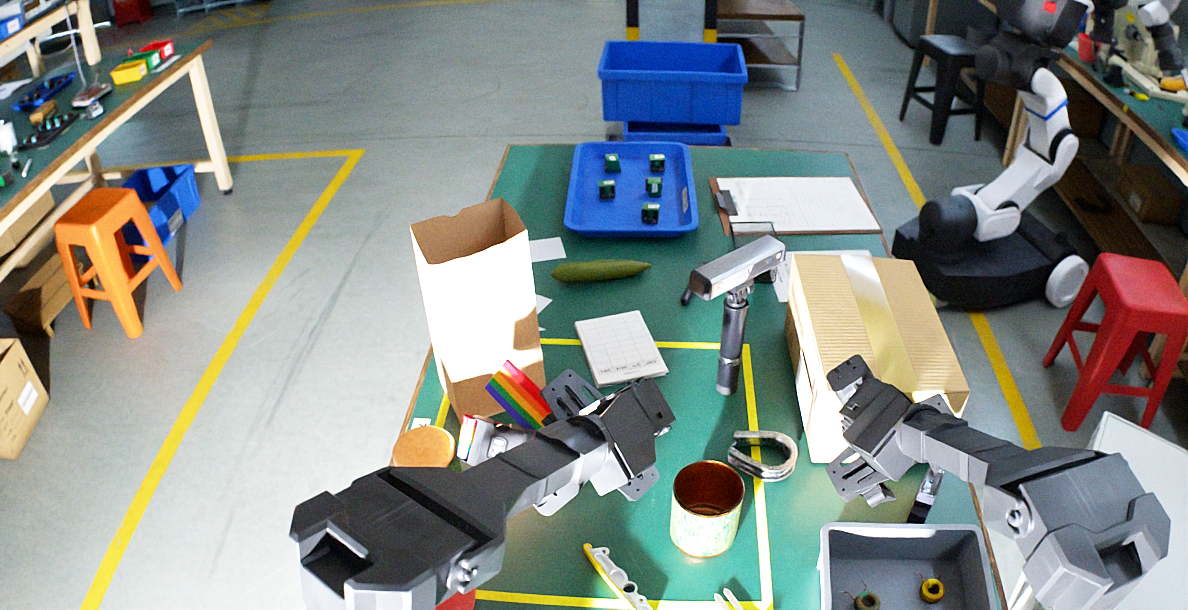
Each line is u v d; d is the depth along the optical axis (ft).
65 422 6.707
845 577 2.739
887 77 13.759
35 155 6.510
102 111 7.252
